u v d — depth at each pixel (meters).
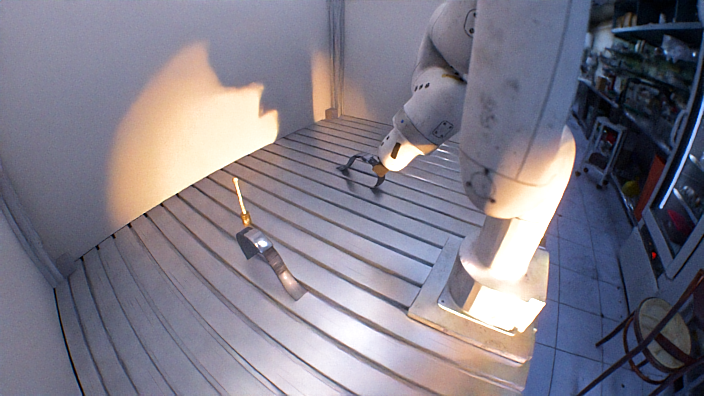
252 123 0.772
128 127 0.446
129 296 0.349
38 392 0.089
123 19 0.339
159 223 0.514
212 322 0.345
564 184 0.255
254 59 0.691
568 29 0.113
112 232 0.464
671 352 0.498
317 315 0.378
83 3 0.242
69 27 0.239
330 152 0.816
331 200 0.616
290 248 0.499
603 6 3.477
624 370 0.903
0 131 0.166
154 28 0.412
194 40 0.512
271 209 0.579
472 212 0.596
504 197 0.189
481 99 0.172
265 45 0.703
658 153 2.191
